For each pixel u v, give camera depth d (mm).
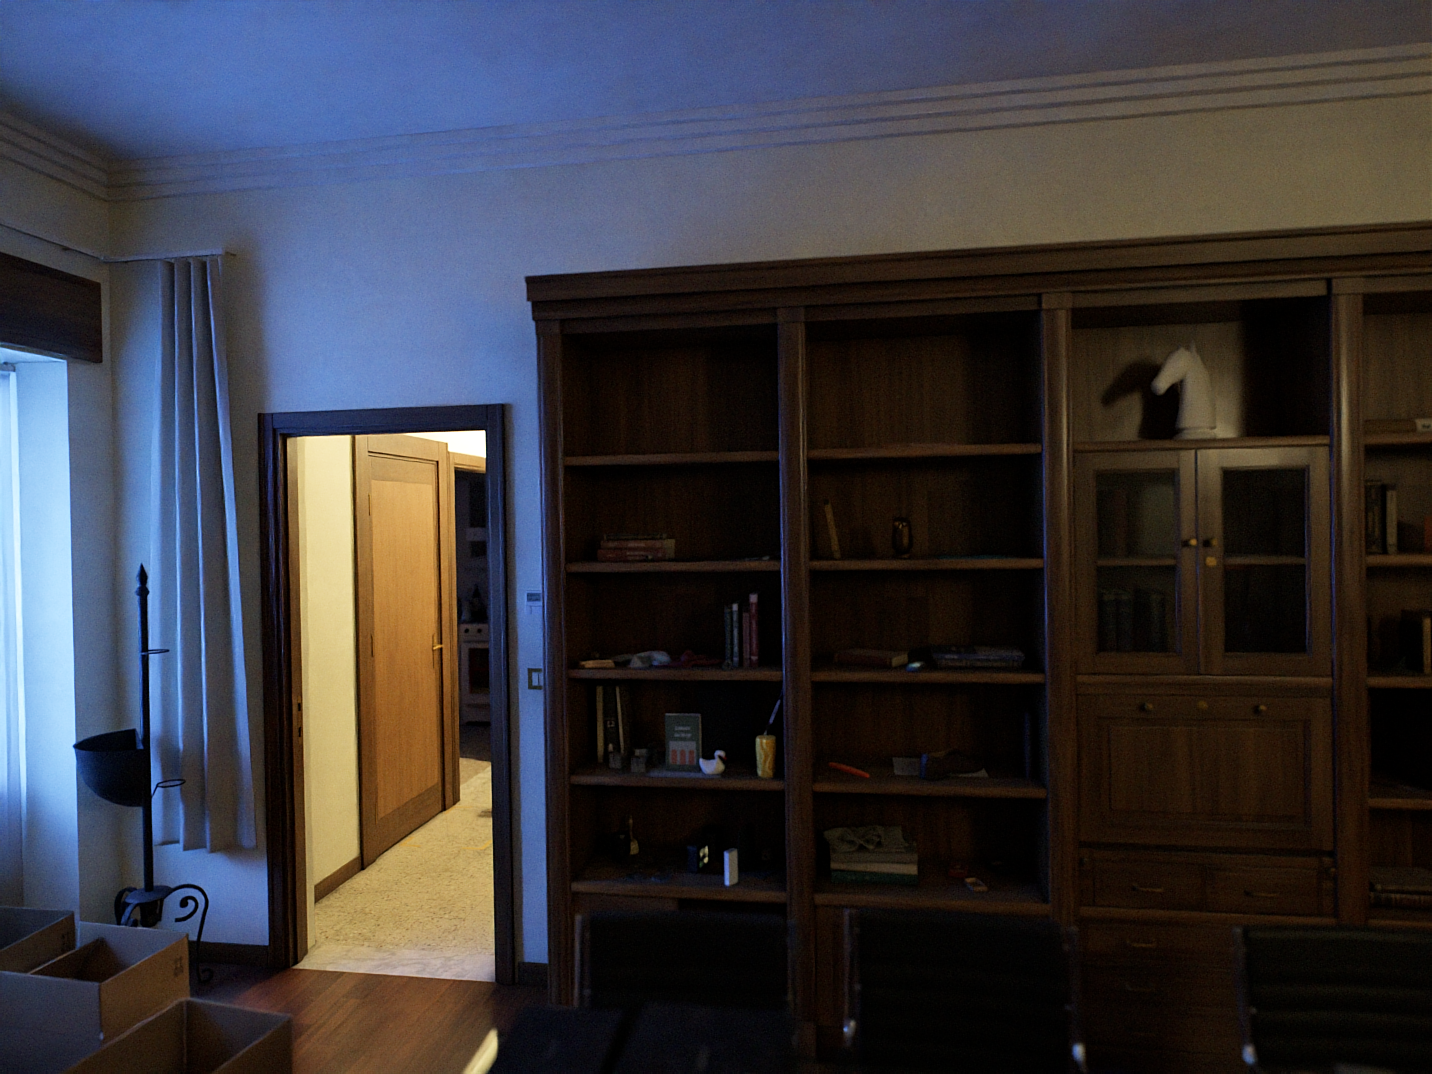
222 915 3598
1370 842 2920
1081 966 2750
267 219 3535
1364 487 2604
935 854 3139
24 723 3491
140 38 2650
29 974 2756
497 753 3390
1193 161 2998
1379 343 2900
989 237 3104
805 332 2885
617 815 3319
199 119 3182
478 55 2782
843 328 2979
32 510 3475
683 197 3272
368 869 4562
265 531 3532
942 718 3130
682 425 3265
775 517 3215
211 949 3597
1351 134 2921
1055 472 2734
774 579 3218
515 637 3391
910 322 2904
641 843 3305
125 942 2979
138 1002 2731
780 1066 1496
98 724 3564
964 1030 2011
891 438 3148
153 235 3615
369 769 4623
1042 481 2764
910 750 3149
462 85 2970
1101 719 2743
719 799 3258
